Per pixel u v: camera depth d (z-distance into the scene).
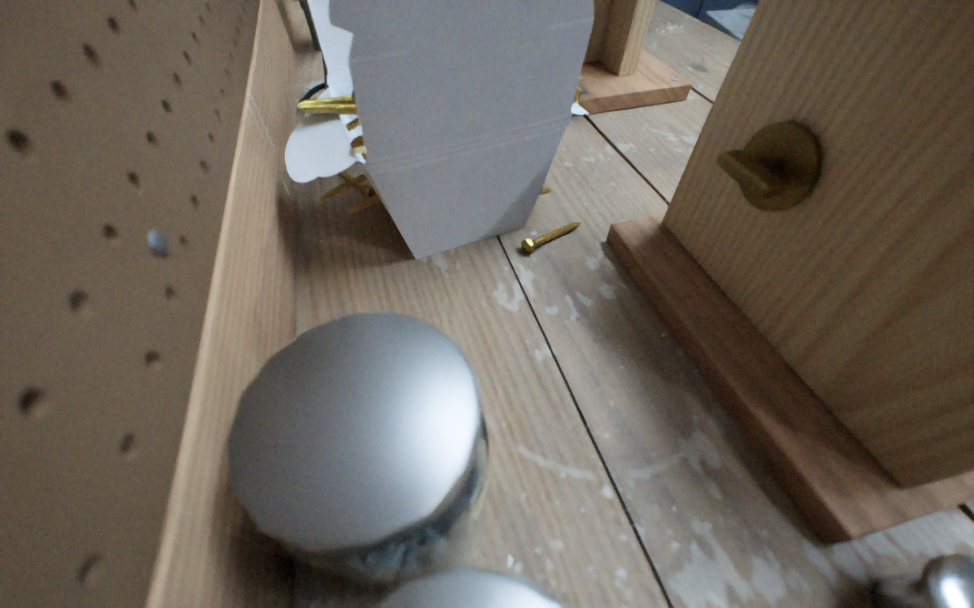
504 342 0.259
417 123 0.210
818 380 0.211
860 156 0.172
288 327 0.254
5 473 0.071
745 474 0.207
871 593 0.177
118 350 0.102
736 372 0.224
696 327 0.244
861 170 0.172
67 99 0.108
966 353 0.154
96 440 0.090
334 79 0.293
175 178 0.149
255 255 0.224
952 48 0.141
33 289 0.084
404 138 0.215
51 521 0.077
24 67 0.096
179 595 0.110
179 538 0.114
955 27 0.139
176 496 0.118
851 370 0.194
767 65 0.201
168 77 0.163
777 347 0.230
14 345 0.077
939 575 0.152
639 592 0.176
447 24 0.176
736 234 0.240
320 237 0.324
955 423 0.162
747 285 0.241
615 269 0.300
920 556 0.186
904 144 0.158
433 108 0.207
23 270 0.083
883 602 0.170
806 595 0.176
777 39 0.194
